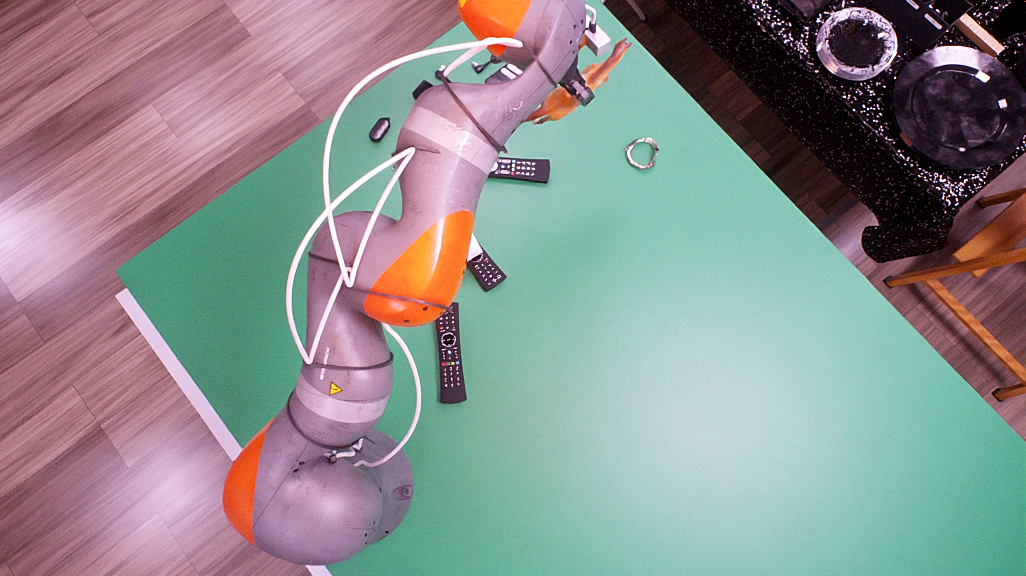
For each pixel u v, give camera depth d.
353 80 2.585
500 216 1.567
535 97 0.907
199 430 2.299
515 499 1.429
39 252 2.435
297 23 2.637
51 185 2.490
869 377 1.486
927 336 2.372
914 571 1.400
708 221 1.564
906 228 1.801
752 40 1.891
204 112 2.555
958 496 1.432
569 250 1.549
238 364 1.491
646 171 1.591
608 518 1.421
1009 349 2.362
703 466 1.445
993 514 1.425
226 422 1.464
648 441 1.456
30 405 2.317
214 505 2.246
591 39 1.057
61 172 2.501
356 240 0.904
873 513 1.425
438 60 1.654
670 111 1.625
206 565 2.206
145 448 2.286
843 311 1.518
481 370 1.489
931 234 1.771
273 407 1.471
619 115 1.622
